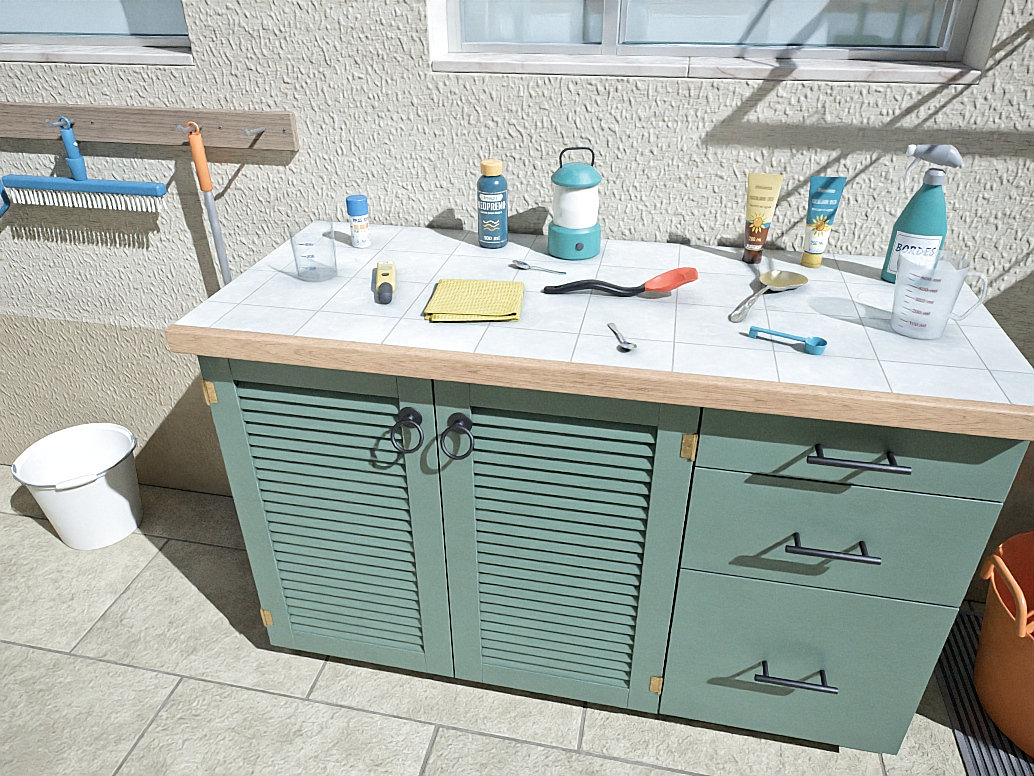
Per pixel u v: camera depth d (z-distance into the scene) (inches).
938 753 59.36
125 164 68.37
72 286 76.87
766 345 45.42
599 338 46.40
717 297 51.58
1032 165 53.04
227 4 59.18
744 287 53.03
